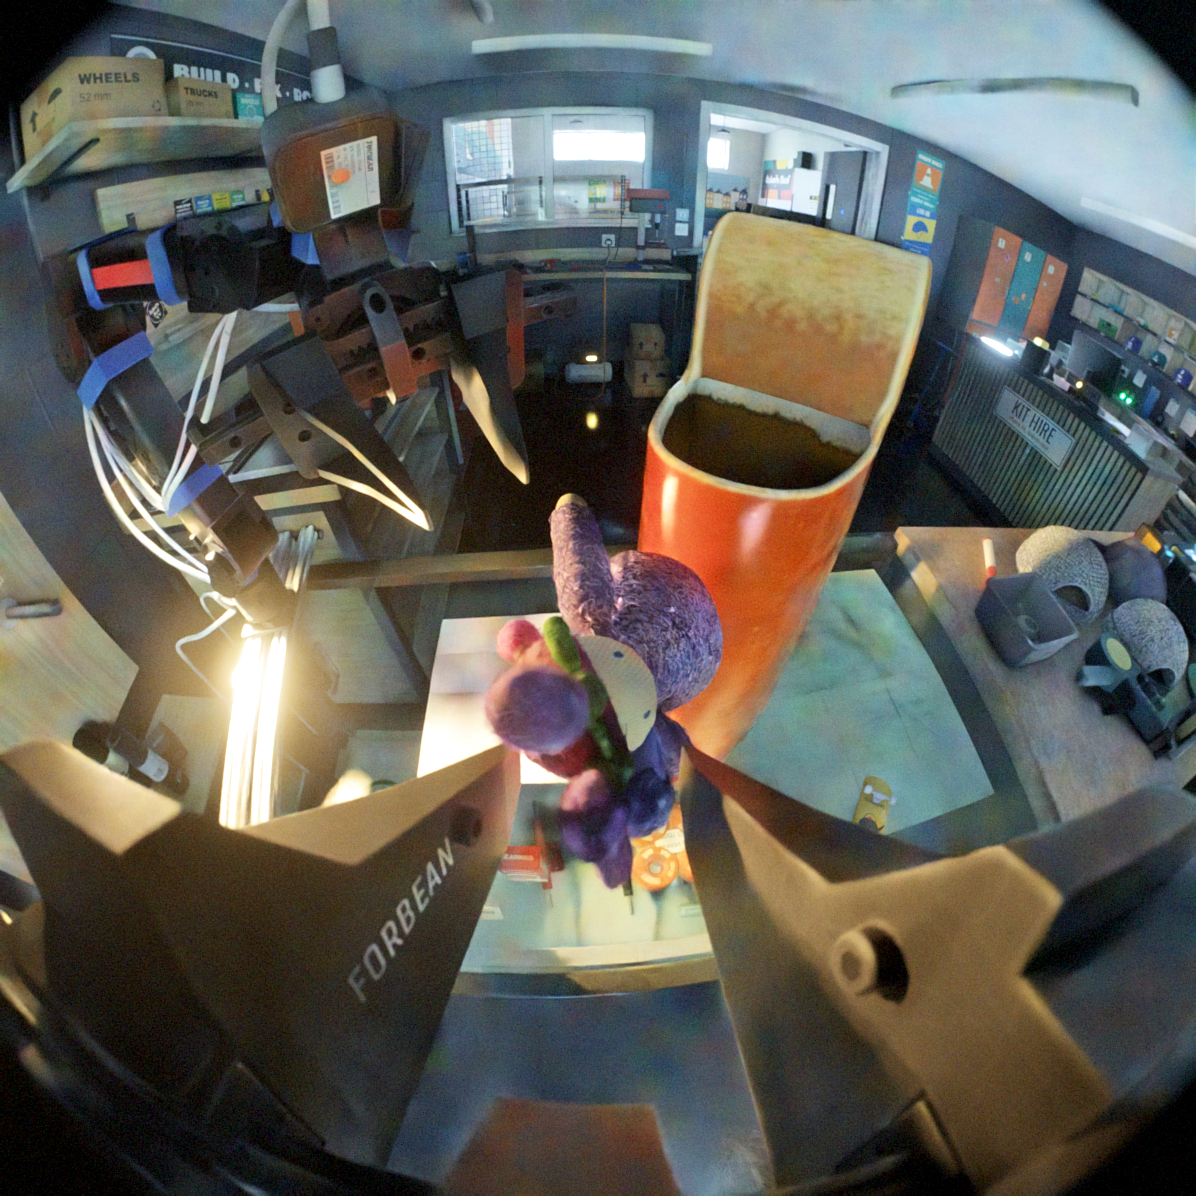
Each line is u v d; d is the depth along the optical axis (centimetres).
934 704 40.8
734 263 18.1
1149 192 67.2
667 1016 83.3
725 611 19.8
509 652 9.9
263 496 76.3
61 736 50.0
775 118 198.2
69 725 52.9
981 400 219.1
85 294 15.9
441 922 5.1
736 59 140.0
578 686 6.6
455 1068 71.0
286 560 54.4
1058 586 51.1
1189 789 91.8
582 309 306.7
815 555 18.9
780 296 17.9
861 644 46.5
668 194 226.6
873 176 224.9
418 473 151.1
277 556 53.6
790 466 23.8
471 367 15.0
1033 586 51.0
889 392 18.0
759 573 18.0
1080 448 151.1
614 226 261.8
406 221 17.3
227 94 49.3
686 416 24.4
